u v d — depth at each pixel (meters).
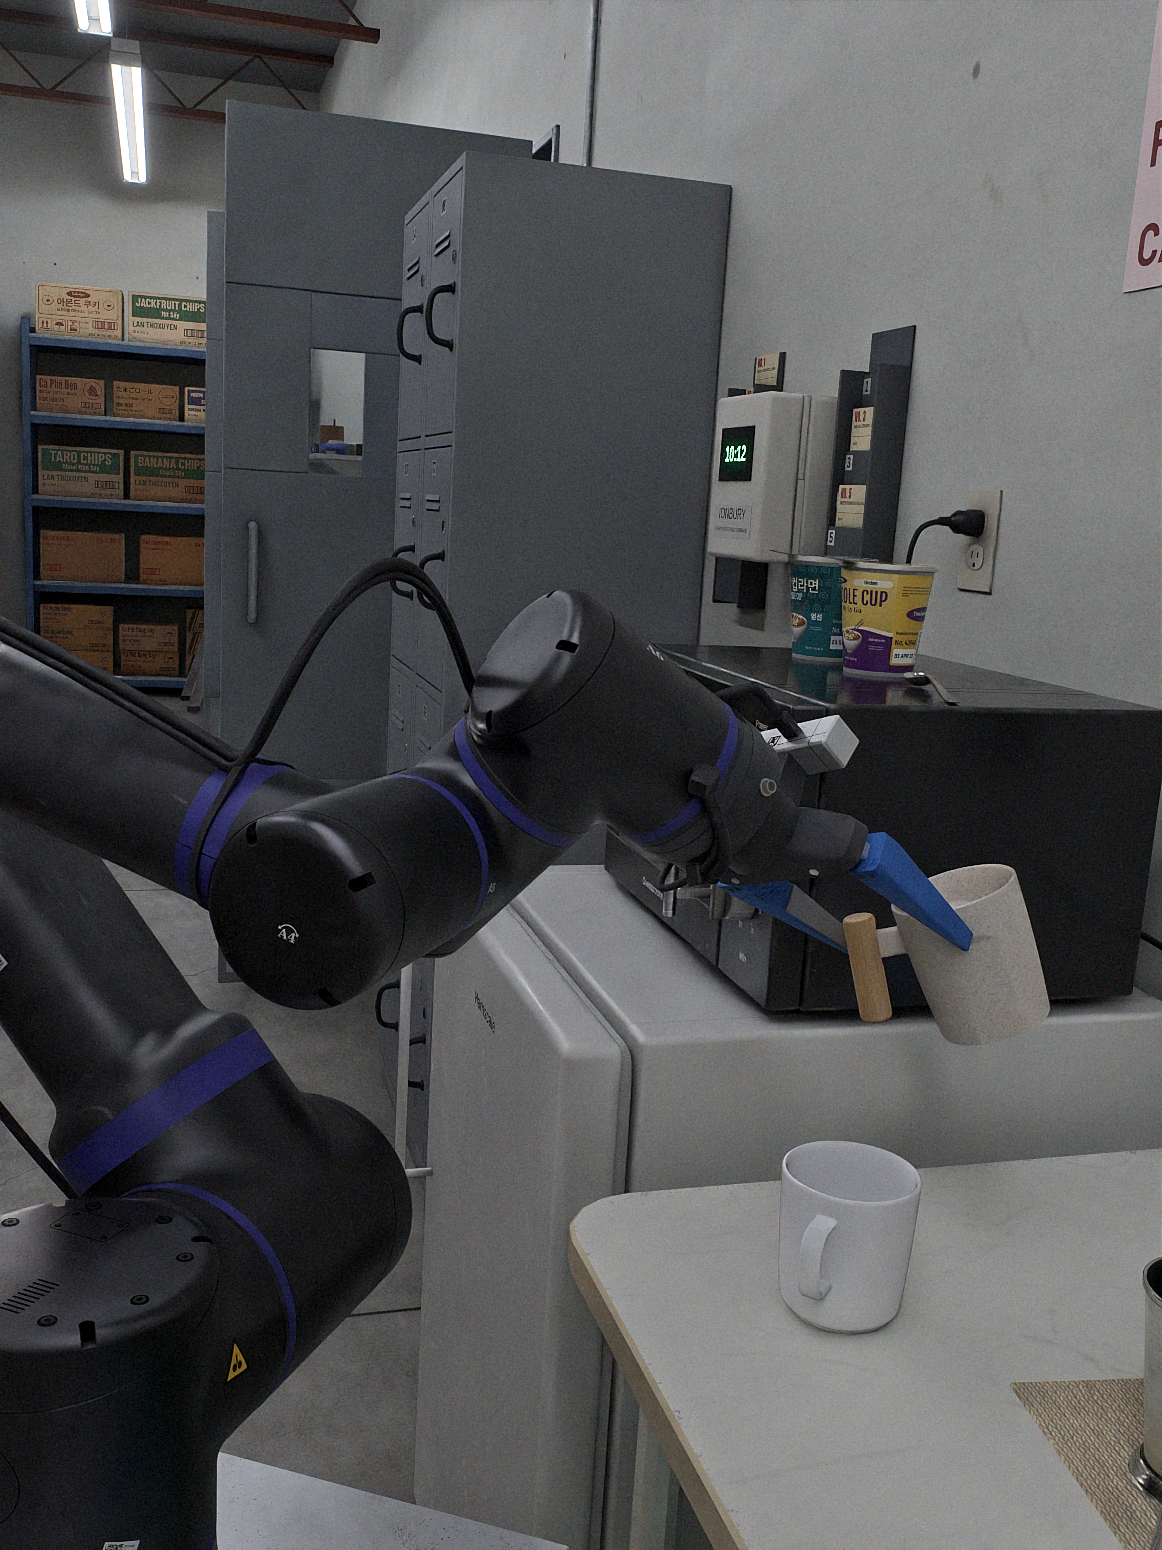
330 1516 1.011
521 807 0.804
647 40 2.800
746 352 2.325
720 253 2.397
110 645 8.424
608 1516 1.221
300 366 3.386
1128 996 1.316
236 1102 0.941
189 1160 0.916
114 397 8.150
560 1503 1.201
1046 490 1.538
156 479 8.292
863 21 1.939
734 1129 1.175
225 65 8.148
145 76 8.315
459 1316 1.506
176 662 8.544
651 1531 1.055
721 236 2.392
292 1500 1.025
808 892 1.163
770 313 2.234
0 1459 0.730
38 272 8.365
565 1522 1.206
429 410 2.550
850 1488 0.774
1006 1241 1.054
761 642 2.266
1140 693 1.390
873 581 1.340
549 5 3.506
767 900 0.959
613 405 2.399
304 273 3.347
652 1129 1.154
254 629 3.479
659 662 0.806
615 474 2.423
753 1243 1.029
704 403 2.442
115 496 8.249
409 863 0.709
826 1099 1.194
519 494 2.384
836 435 1.914
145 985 0.966
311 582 3.494
